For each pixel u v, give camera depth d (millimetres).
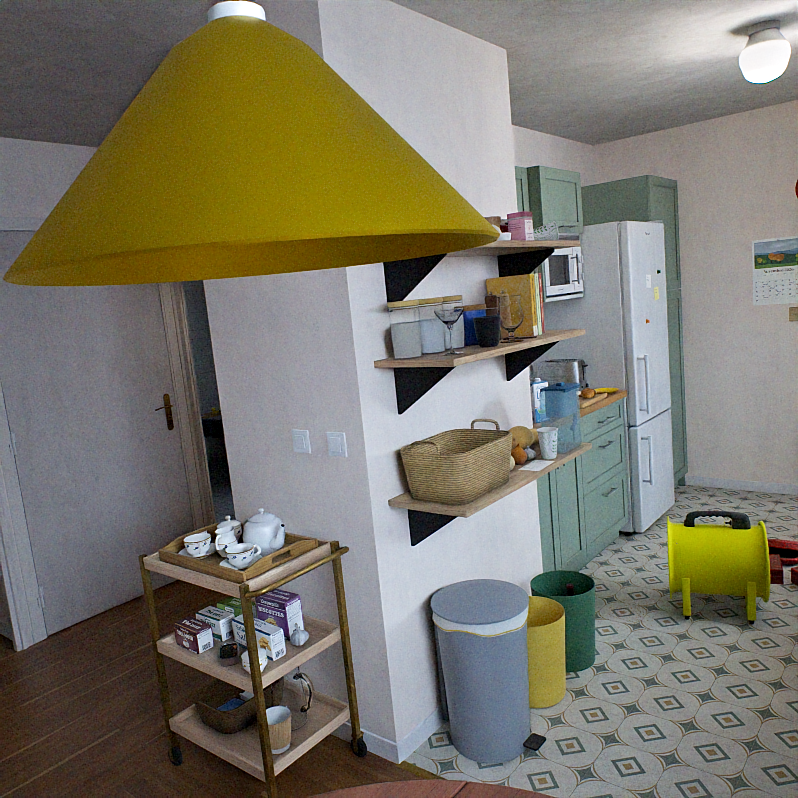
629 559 3820
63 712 2849
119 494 3851
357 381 2154
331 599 2412
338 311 2152
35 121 3151
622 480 4037
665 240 4558
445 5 2317
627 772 2190
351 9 2100
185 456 4175
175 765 2442
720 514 3098
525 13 2453
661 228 4234
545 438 2570
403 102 2302
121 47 2402
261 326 2392
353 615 2355
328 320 2186
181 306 4110
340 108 421
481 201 2685
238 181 361
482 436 2429
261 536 2229
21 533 3446
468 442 2467
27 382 3461
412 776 2268
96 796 2321
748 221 4493
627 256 3847
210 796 2267
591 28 2664
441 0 2274
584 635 2757
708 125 4541
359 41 2130
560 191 3757
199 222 344
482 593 2342
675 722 2410
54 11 2082
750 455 4734
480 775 2241
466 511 2078
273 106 398
